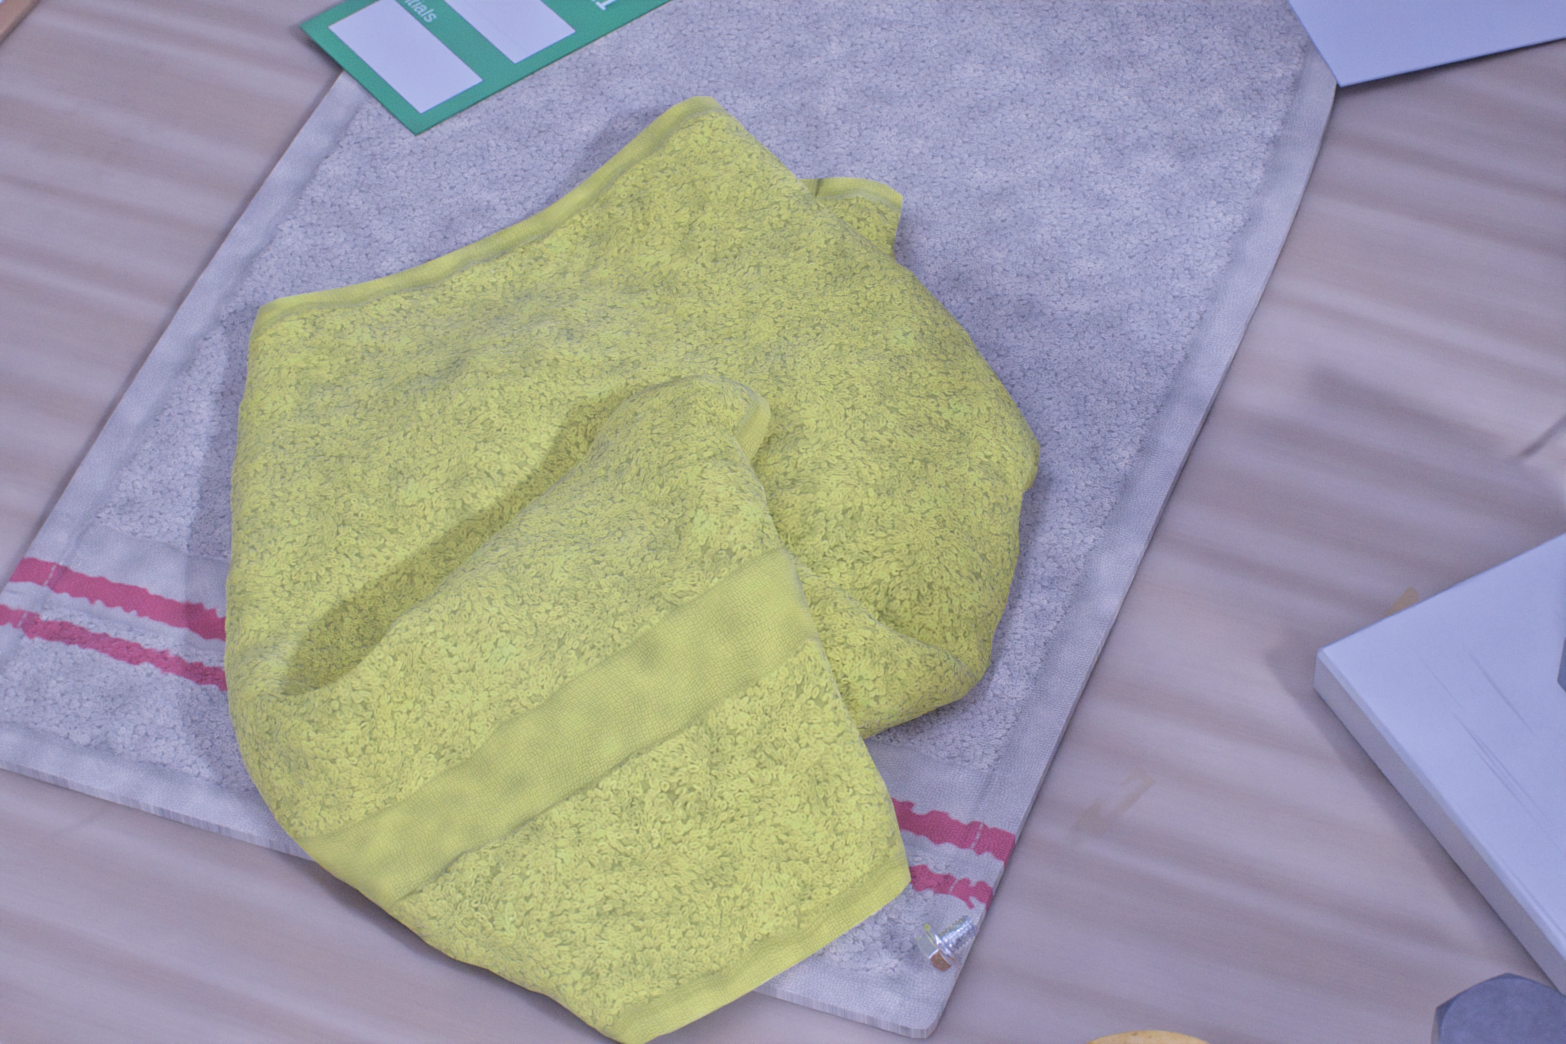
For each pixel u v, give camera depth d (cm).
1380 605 103.5
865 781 96.6
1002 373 108.6
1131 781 100.1
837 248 107.8
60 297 111.9
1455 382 108.5
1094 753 100.7
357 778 97.0
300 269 111.8
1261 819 99.2
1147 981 96.2
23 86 117.7
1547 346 109.3
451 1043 95.5
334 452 104.8
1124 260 111.2
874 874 96.4
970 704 101.3
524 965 95.1
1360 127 115.0
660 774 96.1
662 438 100.4
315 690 99.1
